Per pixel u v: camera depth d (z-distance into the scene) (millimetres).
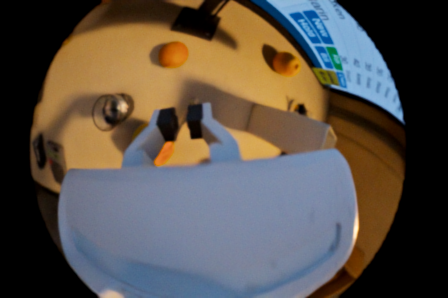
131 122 213
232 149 55
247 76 284
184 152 299
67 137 122
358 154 458
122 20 81
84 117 144
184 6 125
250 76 287
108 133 193
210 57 226
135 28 116
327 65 102
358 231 276
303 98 427
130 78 173
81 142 156
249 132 340
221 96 280
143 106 213
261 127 301
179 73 217
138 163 50
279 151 478
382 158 205
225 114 305
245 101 313
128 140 224
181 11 131
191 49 200
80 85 106
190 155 309
